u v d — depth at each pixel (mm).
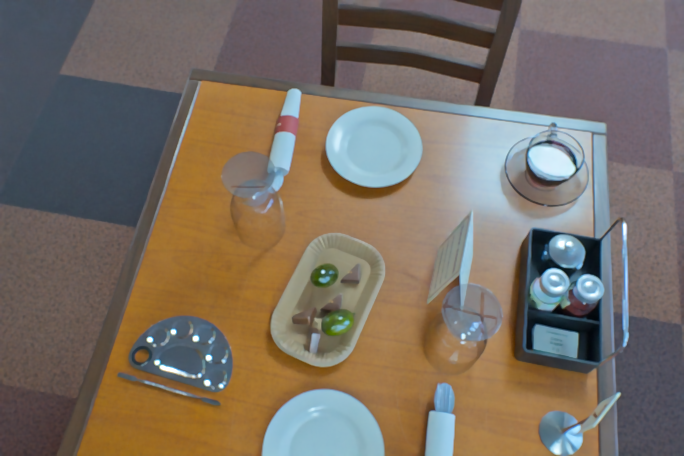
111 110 2049
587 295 873
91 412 891
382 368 921
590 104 2071
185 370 917
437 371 920
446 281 891
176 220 1028
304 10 2251
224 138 1101
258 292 973
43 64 2132
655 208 1898
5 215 1874
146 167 1952
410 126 1093
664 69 2138
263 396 902
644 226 1871
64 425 1606
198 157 1083
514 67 2140
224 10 2249
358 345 936
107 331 944
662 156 1982
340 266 992
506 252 1006
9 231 1850
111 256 1816
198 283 979
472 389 908
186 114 1123
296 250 1005
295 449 861
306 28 2213
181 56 2152
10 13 2234
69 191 1912
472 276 987
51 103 2059
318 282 938
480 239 1016
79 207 1887
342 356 912
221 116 1122
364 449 857
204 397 898
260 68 2131
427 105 1136
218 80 1158
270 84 1155
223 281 981
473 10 2256
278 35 2198
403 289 977
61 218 1870
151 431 880
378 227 1025
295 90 1125
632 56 2164
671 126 2033
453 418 871
